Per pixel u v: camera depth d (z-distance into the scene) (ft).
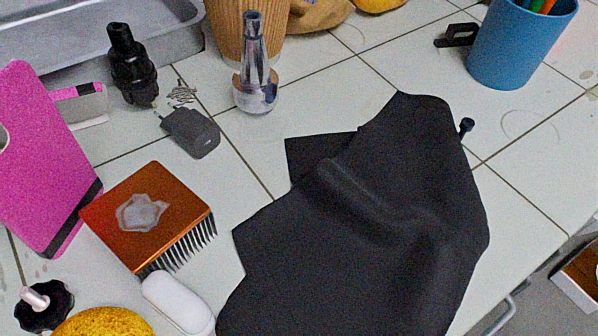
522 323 3.725
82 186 1.042
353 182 1.082
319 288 1.003
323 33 1.687
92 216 0.944
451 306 0.955
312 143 1.303
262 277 1.012
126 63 1.159
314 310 0.969
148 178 1.018
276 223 1.102
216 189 1.184
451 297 0.961
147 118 1.339
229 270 1.035
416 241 1.040
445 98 1.483
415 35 1.716
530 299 3.870
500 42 1.389
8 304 0.952
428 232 1.026
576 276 4.023
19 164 0.822
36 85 0.816
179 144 1.253
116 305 0.965
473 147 1.342
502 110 1.461
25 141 0.823
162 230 0.932
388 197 1.147
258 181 1.210
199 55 1.554
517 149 1.348
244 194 1.179
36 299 0.884
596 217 4.052
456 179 1.169
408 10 1.833
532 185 1.259
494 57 1.437
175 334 0.933
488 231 1.100
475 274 1.066
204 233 1.061
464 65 1.609
